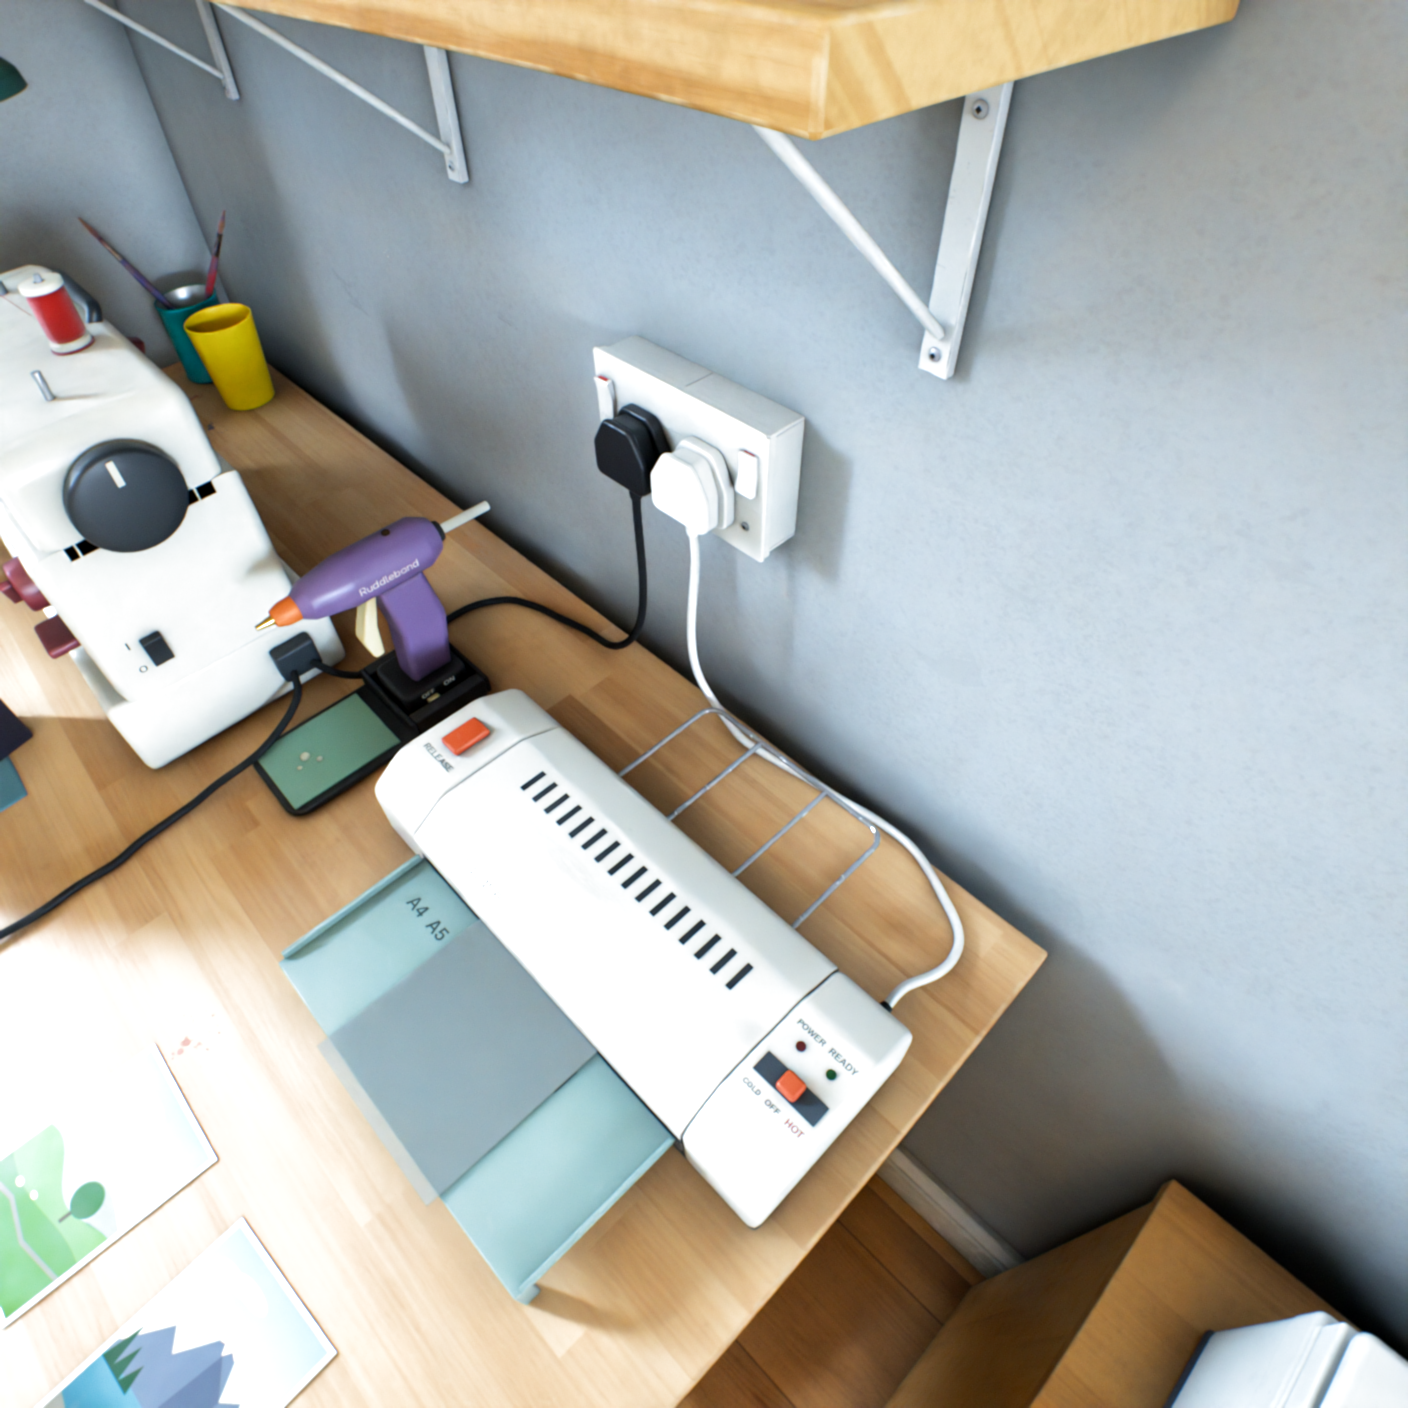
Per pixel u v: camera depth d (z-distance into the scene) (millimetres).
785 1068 418
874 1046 428
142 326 1075
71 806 609
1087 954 552
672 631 725
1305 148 249
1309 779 367
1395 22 216
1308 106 242
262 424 952
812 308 429
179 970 526
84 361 515
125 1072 482
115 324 1051
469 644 714
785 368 466
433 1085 451
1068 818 496
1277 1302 511
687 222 457
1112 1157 668
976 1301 913
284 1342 396
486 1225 406
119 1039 496
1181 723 403
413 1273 418
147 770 631
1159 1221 546
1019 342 358
